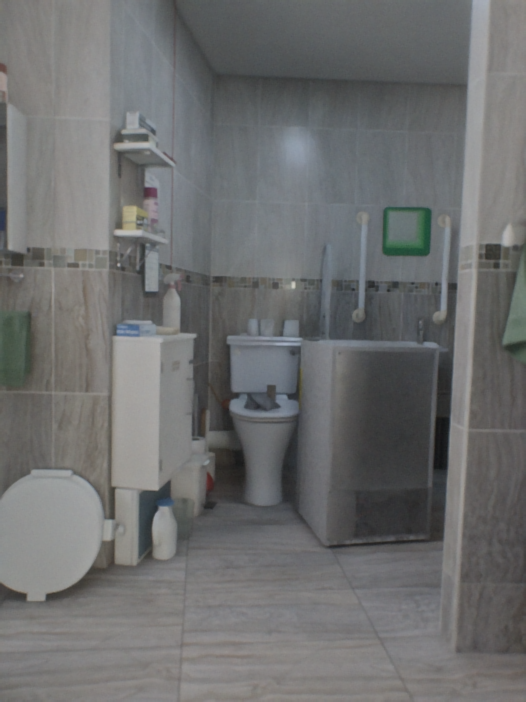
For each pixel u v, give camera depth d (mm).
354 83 3337
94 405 2031
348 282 3425
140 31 2191
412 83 3348
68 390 2023
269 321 3302
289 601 1881
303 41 2873
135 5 2134
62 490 1919
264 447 2730
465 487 1582
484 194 1521
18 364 1951
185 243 2869
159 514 2126
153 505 2245
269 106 3331
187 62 2784
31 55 1932
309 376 2533
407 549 2322
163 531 2144
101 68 1943
